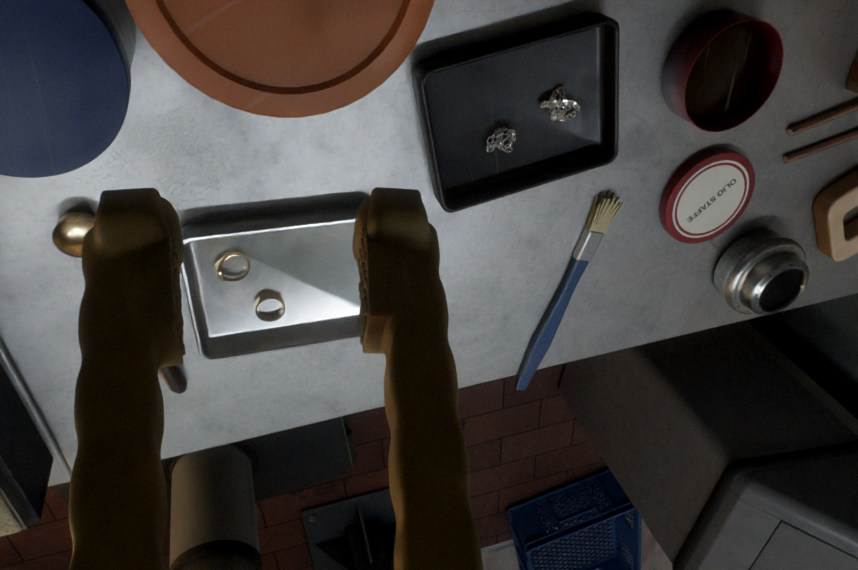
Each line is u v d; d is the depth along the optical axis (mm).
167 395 468
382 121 399
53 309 407
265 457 1431
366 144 404
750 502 1263
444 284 483
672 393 1460
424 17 263
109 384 134
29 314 404
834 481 1287
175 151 374
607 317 551
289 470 1475
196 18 242
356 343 490
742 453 1321
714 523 1342
